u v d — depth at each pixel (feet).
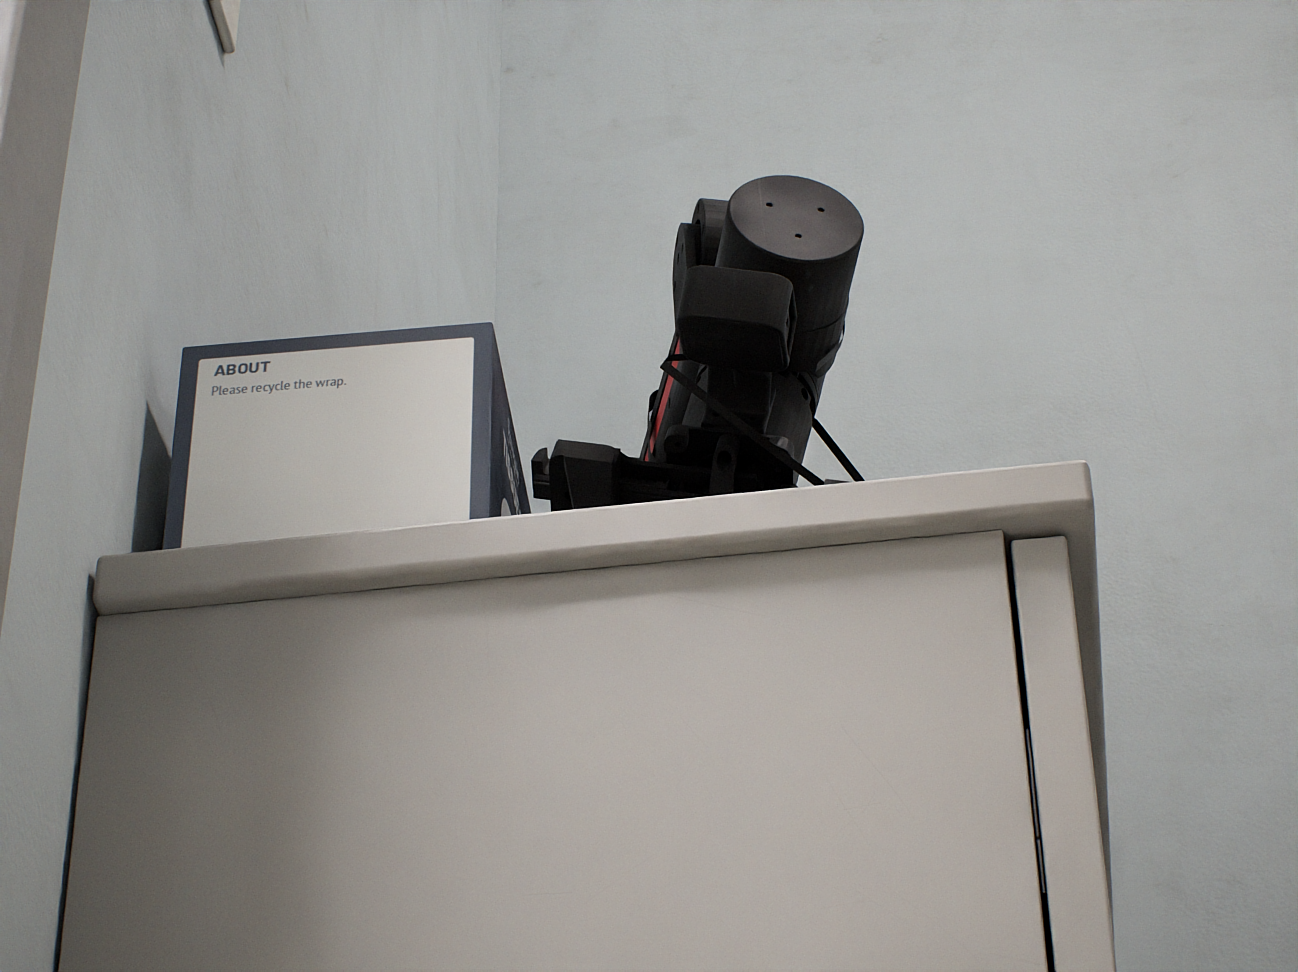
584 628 3.463
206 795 3.395
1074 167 7.053
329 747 3.412
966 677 3.356
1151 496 6.464
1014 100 7.205
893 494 3.485
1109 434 6.577
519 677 3.435
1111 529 6.427
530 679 3.431
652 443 5.617
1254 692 6.140
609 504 4.675
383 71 5.862
